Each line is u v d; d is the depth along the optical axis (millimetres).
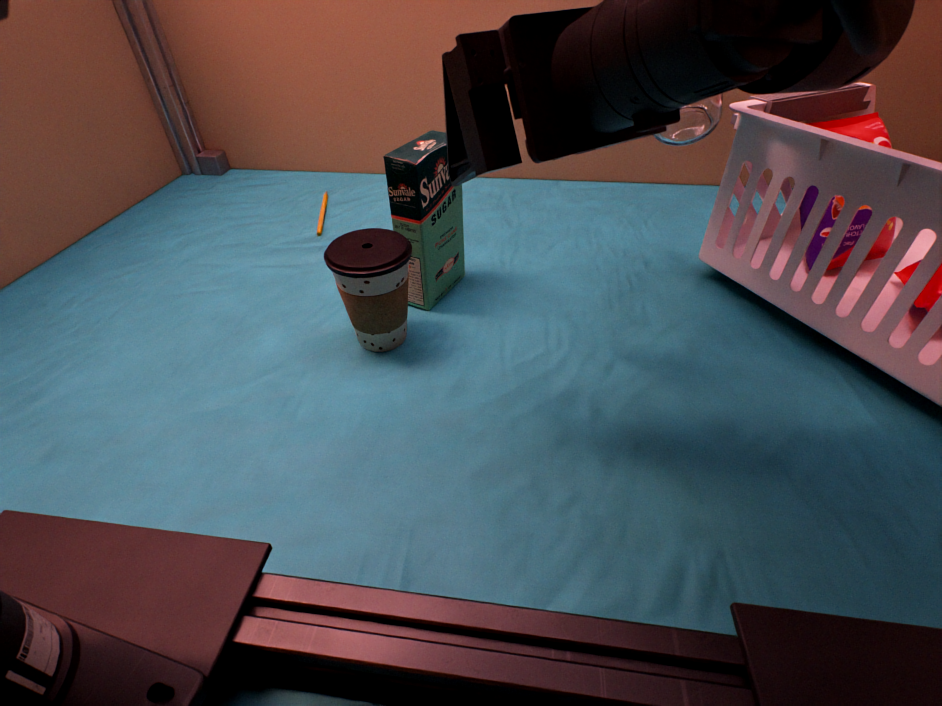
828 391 454
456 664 252
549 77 260
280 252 677
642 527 352
